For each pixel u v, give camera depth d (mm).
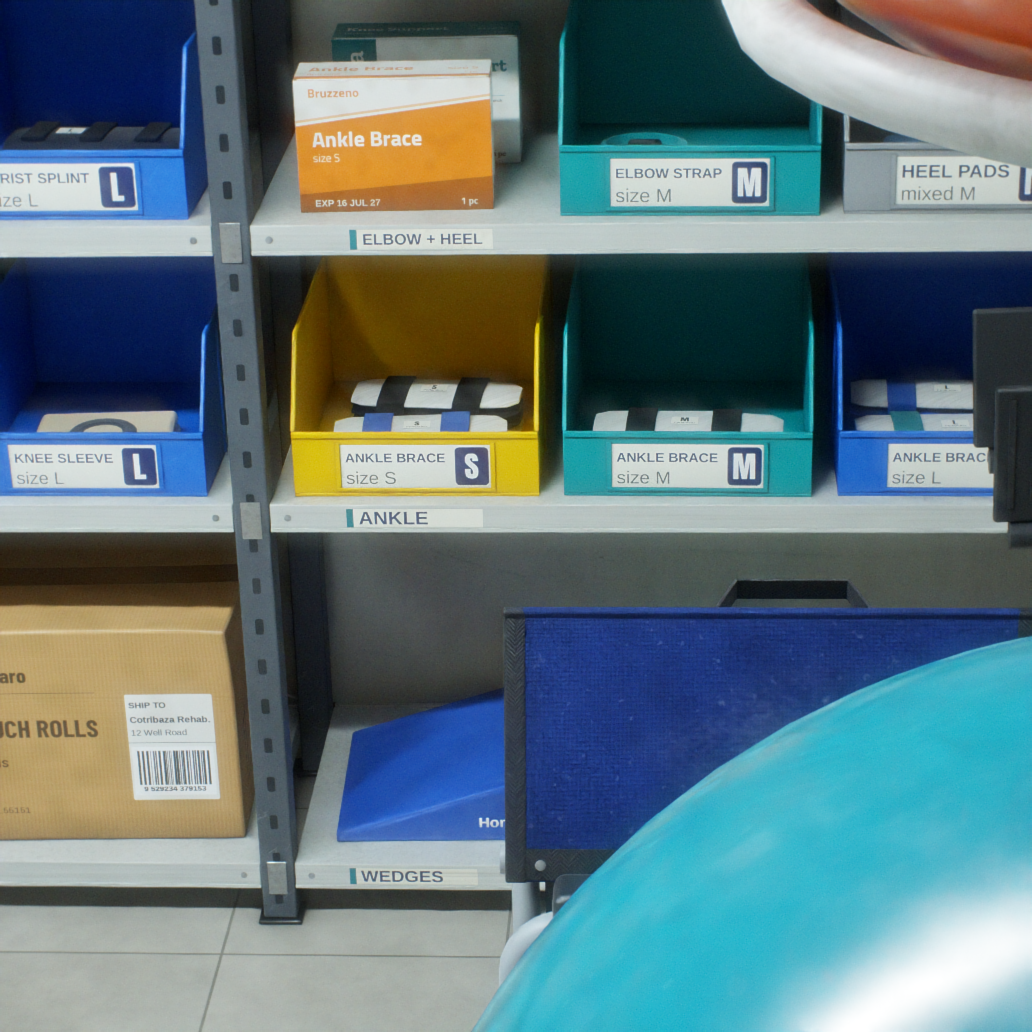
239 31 2692
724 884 734
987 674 781
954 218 2716
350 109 2741
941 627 1851
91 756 3089
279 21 3013
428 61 2780
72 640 3025
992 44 536
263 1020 2930
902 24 559
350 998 2964
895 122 547
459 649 3396
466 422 2932
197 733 3073
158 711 3062
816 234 2722
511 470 2877
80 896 3173
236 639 3084
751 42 596
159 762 3090
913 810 714
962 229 2711
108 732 3075
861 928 684
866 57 554
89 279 3171
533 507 2869
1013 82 527
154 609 3066
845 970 676
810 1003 675
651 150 2715
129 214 2776
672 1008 706
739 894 725
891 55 551
